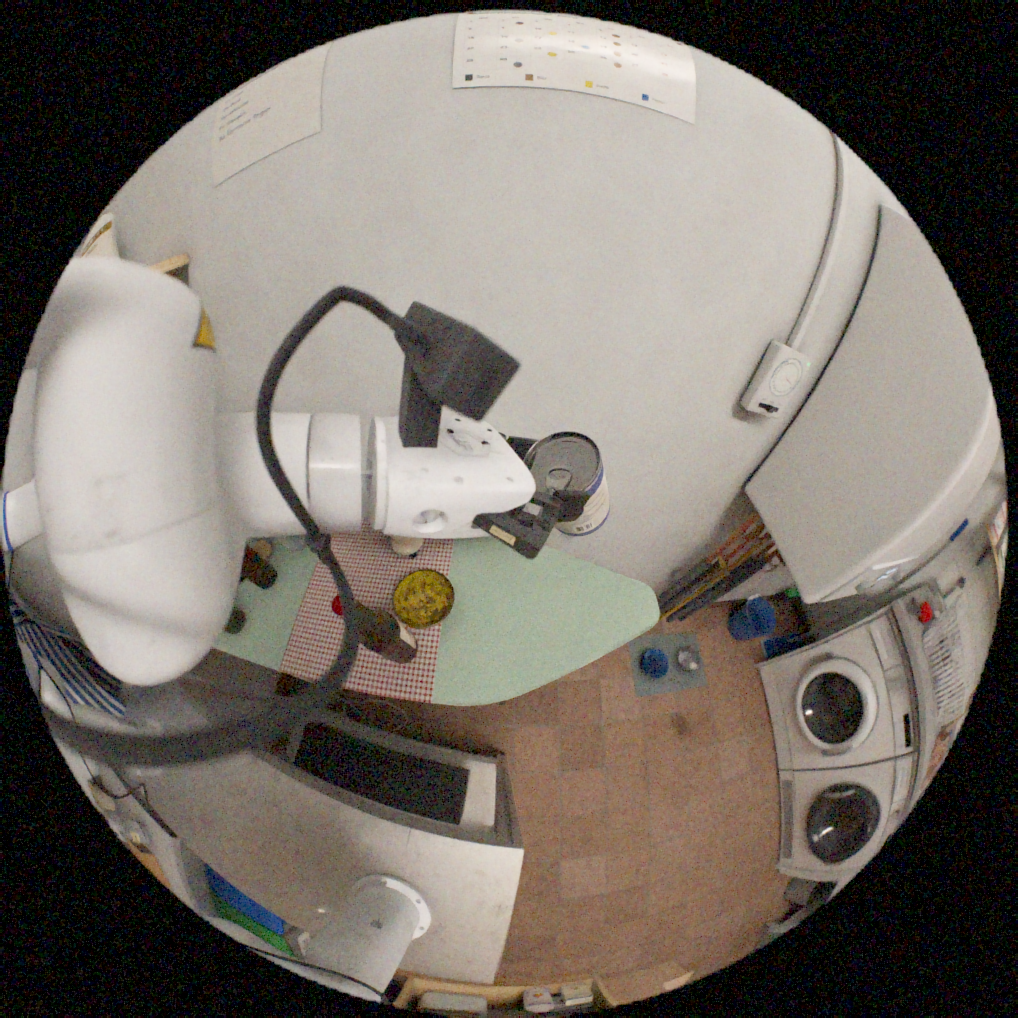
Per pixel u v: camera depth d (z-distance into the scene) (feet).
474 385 0.309
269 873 0.439
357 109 0.329
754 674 3.552
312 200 0.632
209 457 0.214
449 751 2.770
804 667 2.628
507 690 1.345
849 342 0.773
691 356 1.208
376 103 0.326
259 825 0.623
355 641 0.265
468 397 0.318
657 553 2.854
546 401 1.522
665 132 0.398
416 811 2.041
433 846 0.751
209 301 0.855
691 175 0.527
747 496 2.049
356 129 0.413
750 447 1.630
